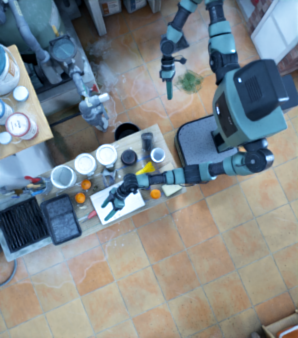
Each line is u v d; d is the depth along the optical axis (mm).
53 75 2028
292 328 2209
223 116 1270
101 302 2418
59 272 2438
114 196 1440
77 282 2431
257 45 2539
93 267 2442
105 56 2596
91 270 2440
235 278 2435
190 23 2623
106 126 2538
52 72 2014
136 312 2411
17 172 1691
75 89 2284
